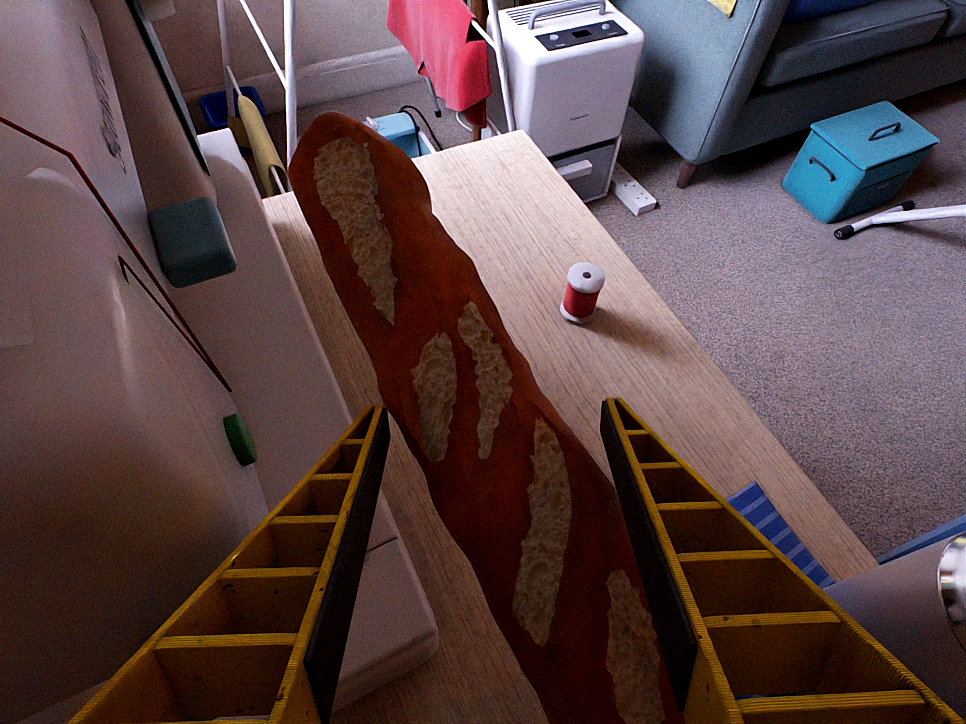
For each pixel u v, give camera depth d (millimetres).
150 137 306
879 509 1174
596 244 506
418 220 158
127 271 127
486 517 133
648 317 465
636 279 486
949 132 1931
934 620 218
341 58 1732
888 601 244
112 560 108
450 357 145
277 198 513
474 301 151
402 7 1319
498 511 134
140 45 278
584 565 127
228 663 86
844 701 75
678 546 114
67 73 156
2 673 123
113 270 118
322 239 162
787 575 96
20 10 152
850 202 1583
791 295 1480
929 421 1297
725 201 1663
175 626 88
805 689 94
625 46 1241
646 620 125
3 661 119
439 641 326
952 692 220
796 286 1498
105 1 255
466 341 147
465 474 136
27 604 106
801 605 94
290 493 116
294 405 308
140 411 101
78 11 209
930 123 1953
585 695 122
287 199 513
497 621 133
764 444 408
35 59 143
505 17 1238
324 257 164
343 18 1648
